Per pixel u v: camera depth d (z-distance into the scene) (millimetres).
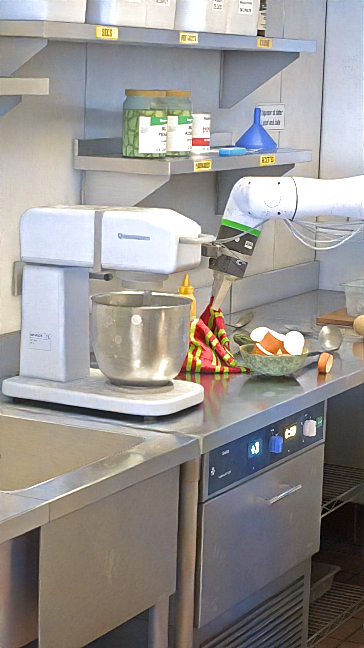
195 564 3416
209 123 4253
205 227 4731
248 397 3655
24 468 3382
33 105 3835
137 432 3271
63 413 3425
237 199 3939
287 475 3781
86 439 3302
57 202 3978
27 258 3537
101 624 2961
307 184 3864
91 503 2874
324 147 5443
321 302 5186
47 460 3353
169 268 3373
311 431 3838
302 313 4939
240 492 3549
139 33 3690
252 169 4709
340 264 5472
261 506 3662
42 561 2748
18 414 3401
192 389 3517
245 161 4274
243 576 3612
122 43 3989
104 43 4100
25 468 3381
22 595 2853
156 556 3133
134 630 3507
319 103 5405
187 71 4525
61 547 2800
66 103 3967
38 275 3536
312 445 3903
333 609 4902
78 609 2878
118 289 4301
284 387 3783
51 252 3503
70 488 2825
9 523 2633
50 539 2764
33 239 3521
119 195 4035
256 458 3607
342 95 5388
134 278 3428
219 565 3489
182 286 4363
